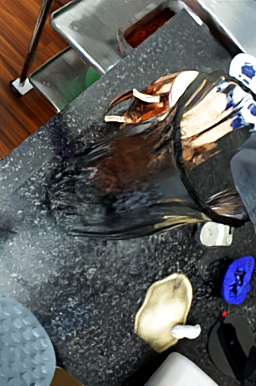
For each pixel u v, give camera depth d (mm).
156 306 277
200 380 207
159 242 301
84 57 792
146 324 270
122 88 348
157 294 282
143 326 268
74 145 319
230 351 265
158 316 274
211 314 280
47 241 286
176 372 219
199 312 279
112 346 258
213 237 291
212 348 264
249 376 261
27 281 272
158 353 259
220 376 258
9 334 61
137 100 259
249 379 262
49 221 293
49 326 260
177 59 375
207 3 469
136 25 808
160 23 870
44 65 1154
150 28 858
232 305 286
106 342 259
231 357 263
